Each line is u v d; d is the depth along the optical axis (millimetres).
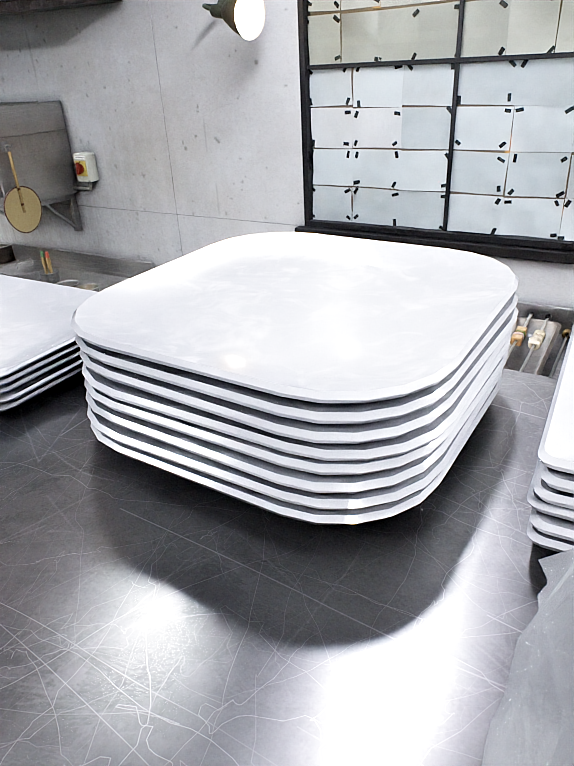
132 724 256
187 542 353
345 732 249
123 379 377
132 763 242
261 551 344
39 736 253
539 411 464
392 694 263
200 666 279
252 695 265
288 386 307
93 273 3240
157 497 392
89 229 3170
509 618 295
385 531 354
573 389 351
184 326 406
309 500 333
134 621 304
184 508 381
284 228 2563
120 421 396
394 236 2301
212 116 2506
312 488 326
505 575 320
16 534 366
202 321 412
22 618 309
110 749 247
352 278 478
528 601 304
